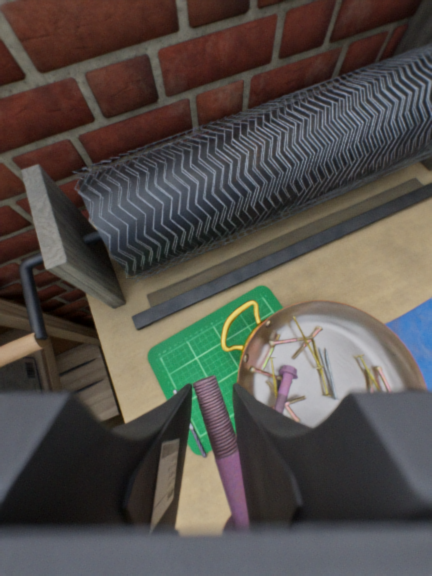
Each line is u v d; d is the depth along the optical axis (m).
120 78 0.358
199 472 0.330
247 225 0.377
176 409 0.084
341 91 0.339
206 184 0.290
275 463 0.053
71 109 0.367
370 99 0.317
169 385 0.366
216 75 0.413
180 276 0.431
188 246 0.349
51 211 0.279
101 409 0.979
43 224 0.273
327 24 0.418
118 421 0.849
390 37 0.497
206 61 0.389
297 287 0.418
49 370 0.691
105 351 0.390
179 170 0.297
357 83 0.346
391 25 0.476
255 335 0.358
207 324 0.397
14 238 0.521
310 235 0.452
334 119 0.323
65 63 0.321
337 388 0.357
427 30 0.462
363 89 0.335
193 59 0.379
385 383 0.346
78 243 0.317
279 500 0.051
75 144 0.415
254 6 0.357
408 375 0.341
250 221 0.366
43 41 0.295
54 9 0.278
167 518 0.073
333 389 0.347
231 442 0.115
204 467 0.332
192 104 0.442
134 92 0.381
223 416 0.117
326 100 0.332
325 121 0.308
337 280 0.420
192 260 0.442
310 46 0.439
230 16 0.353
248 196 0.324
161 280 0.430
